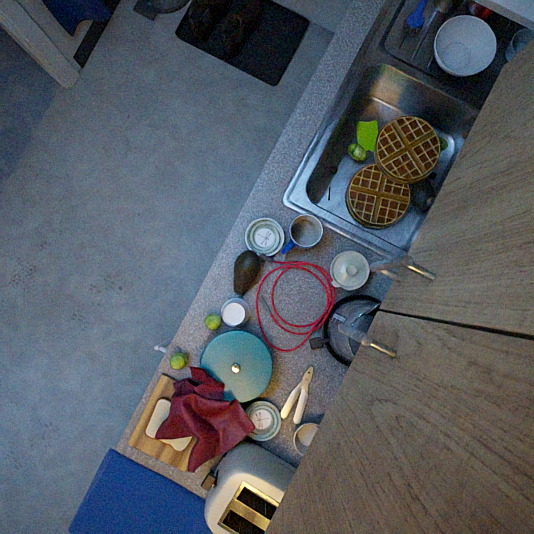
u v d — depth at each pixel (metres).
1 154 2.191
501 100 0.644
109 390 2.144
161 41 2.215
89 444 2.133
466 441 0.315
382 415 0.483
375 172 1.405
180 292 2.164
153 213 2.179
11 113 2.199
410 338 0.517
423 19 1.255
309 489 0.593
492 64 1.287
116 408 2.140
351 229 1.260
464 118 1.335
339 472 0.520
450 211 0.612
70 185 2.185
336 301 1.240
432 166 1.366
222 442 1.168
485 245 0.449
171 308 2.160
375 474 0.427
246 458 1.108
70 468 2.129
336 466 0.539
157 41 2.215
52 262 2.169
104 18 1.956
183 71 2.209
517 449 0.264
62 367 2.148
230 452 1.169
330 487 0.523
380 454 0.439
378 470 0.425
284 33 2.212
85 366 2.149
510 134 0.539
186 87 2.205
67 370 2.148
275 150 1.272
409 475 0.366
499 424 0.290
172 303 2.161
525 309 0.327
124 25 2.218
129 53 2.212
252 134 2.196
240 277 1.202
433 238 0.624
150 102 2.202
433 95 1.307
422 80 1.278
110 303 2.161
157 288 2.164
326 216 1.262
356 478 0.465
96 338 2.154
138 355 2.151
